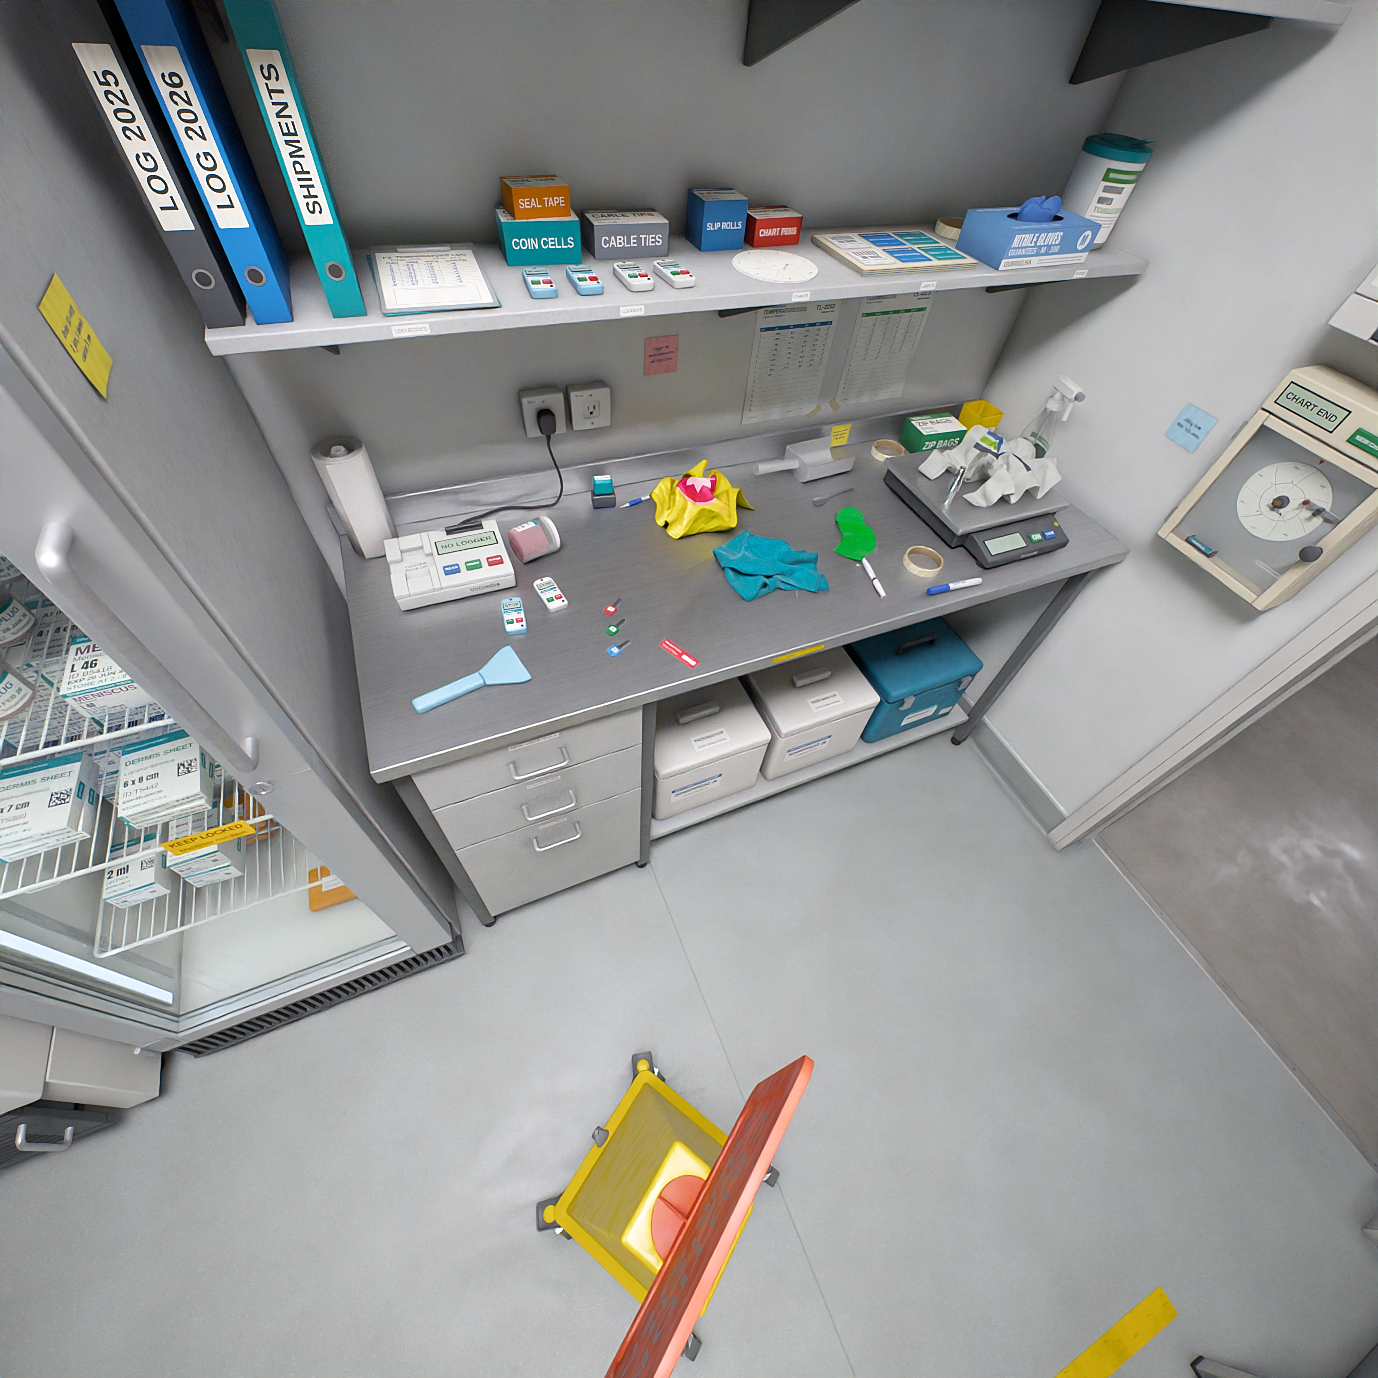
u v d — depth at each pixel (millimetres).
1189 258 1242
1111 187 1207
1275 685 1296
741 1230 562
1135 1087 1572
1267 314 1155
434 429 1226
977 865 1920
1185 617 1436
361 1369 1165
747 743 1619
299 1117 1395
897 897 1835
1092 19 1151
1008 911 1836
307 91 822
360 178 908
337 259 764
